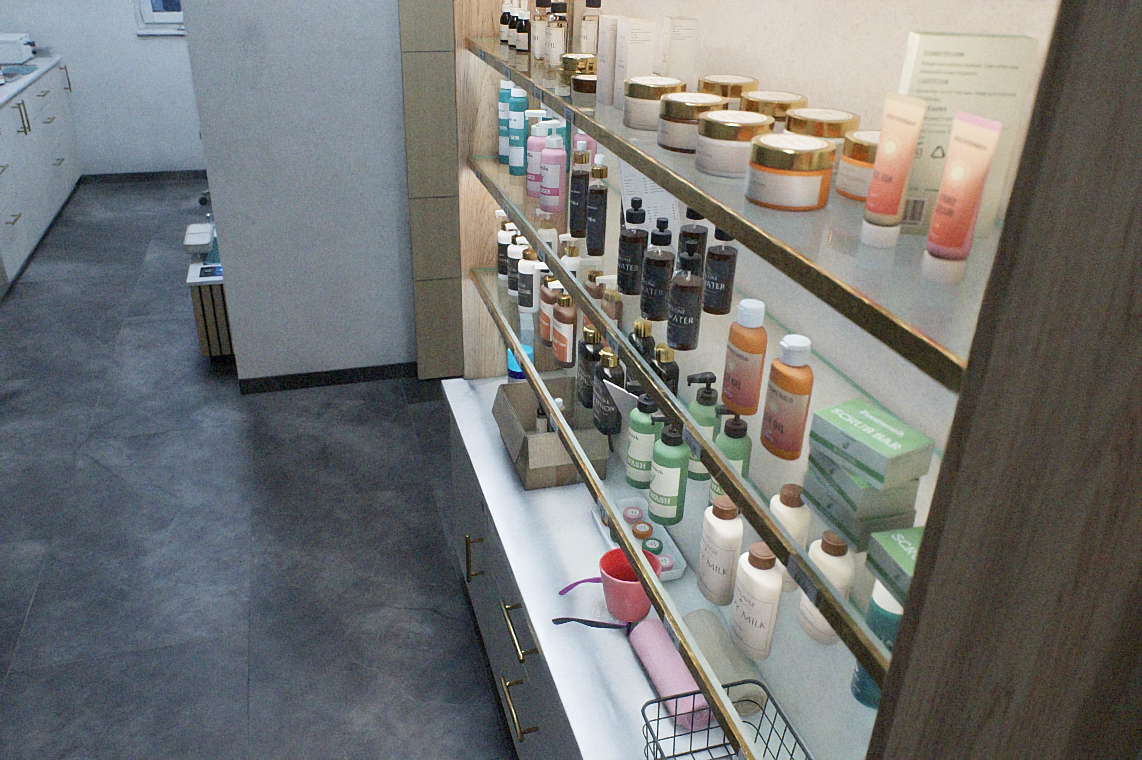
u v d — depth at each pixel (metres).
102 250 5.234
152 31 6.115
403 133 3.462
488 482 2.035
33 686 2.327
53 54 5.953
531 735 1.867
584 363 1.656
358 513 3.030
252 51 3.189
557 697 1.503
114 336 4.207
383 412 3.641
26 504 3.024
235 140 3.304
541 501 1.975
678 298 1.207
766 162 0.897
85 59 6.099
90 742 2.177
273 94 3.271
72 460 3.268
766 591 1.075
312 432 3.488
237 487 3.145
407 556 2.835
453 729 2.241
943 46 0.775
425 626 2.561
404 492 3.146
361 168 3.476
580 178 1.607
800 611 1.181
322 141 3.391
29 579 2.692
